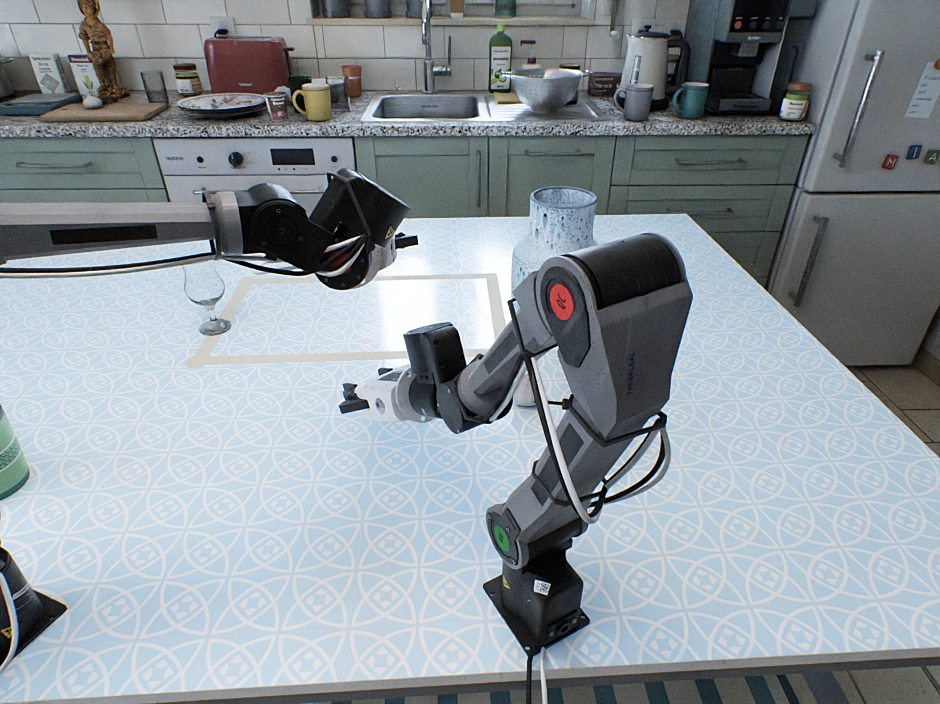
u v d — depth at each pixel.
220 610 0.640
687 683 1.276
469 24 2.157
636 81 1.937
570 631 0.616
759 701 1.245
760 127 1.805
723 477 0.811
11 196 1.859
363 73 2.246
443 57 2.226
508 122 1.812
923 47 1.657
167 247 1.471
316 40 2.182
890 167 1.824
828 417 0.921
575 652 0.602
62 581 0.670
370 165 1.845
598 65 2.259
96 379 0.998
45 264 1.383
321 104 1.788
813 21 1.836
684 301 0.388
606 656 0.599
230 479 0.804
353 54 2.210
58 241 0.461
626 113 1.836
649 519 0.748
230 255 0.534
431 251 1.457
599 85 2.164
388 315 1.187
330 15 2.147
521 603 0.610
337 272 0.564
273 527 0.735
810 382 0.999
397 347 1.086
